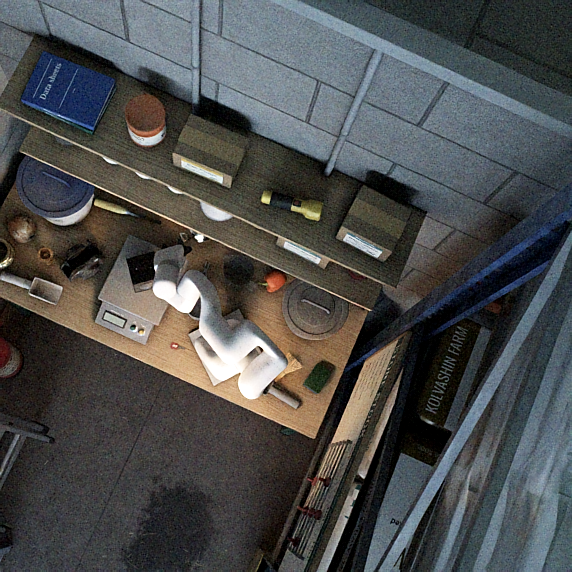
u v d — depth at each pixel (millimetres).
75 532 3935
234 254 3362
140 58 2363
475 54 1675
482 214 2373
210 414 4101
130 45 2312
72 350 4094
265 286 3349
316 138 2367
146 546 3954
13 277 3223
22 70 2469
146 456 4033
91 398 4059
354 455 2518
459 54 1672
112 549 3937
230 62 2161
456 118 1950
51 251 3291
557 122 1672
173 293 2823
